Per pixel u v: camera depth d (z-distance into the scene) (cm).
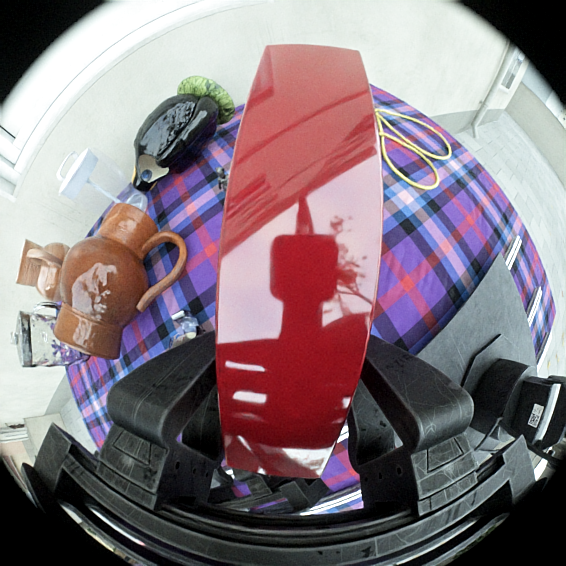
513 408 8.2
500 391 11.2
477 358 17.3
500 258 19.7
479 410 13.3
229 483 12.2
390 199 27.9
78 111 13.7
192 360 5.0
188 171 36.6
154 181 31.7
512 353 15.2
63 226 34.0
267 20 16.4
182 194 35.1
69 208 32.2
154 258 32.9
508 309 17.8
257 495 8.0
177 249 32.2
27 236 21.8
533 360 13.1
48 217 26.6
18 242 18.8
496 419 9.1
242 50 24.9
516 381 9.4
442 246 24.9
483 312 19.1
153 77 20.8
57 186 23.7
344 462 20.5
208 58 23.6
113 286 19.3
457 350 19.1
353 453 5.1
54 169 19.4
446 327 20.2
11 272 19.2
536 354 14.5
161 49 14.4
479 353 17.4
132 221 24.2
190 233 32.4
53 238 32.7
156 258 32.8
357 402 6.2
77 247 16.4
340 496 17.4
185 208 34.0
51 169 18.4
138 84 20.0
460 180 26.3
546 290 16.1
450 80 43.7
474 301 19.9
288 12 14.3
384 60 35.8
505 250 21.7
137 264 24.2
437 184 26.4
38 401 68.0
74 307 15.6
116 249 20.7
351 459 5.2
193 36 15.0
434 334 22.7
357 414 5.8
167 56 17.3
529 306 17.4
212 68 27.2
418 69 39.2
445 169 27.3
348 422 6.1
